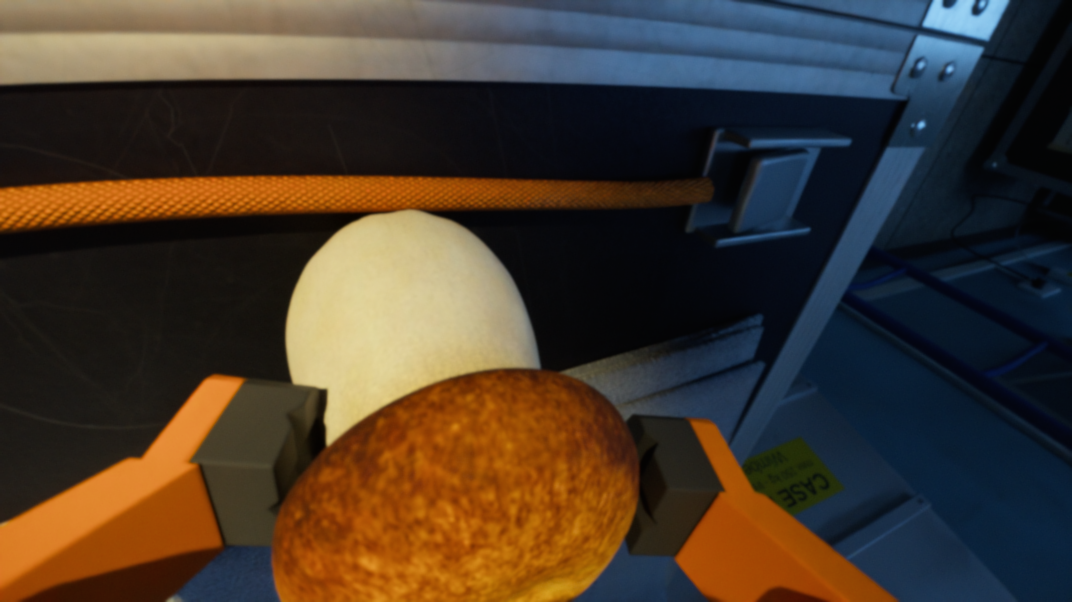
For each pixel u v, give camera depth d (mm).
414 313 71
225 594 144
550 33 97
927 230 1624
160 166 83
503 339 75
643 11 102
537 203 114
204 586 137
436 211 112
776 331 220
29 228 75
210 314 104
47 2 64
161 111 79
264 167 91
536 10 93
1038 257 1701
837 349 1069
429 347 67
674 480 63
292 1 76
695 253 161
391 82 92
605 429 55
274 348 116
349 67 86
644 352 179
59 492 114
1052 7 1177
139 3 68
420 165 104
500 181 109
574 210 129
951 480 770
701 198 132
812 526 620
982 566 602
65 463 110
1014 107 1391
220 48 76
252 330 110
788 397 776
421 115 98
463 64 94
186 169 85
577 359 169
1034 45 1243
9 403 96
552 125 111
